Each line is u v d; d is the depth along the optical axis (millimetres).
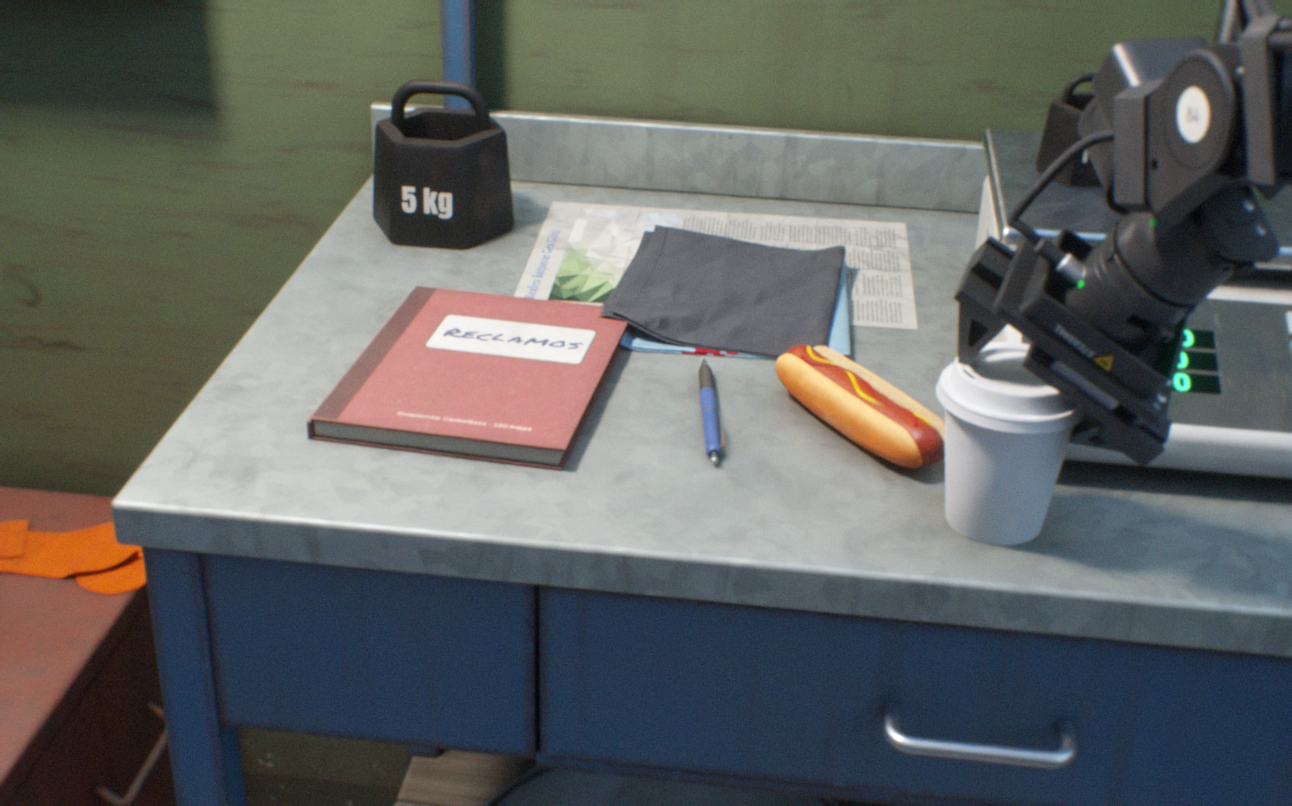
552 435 1010
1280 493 1003
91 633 1451
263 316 1188
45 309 1591
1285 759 947
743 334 1166
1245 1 716
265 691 1030
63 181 1525
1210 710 938
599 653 975
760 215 1389
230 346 1584
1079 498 991
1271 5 703
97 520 1614
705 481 998
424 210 1294
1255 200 814
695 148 1410
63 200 1534
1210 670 925
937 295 1252
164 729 1622
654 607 955
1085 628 912
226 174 1500
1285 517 978
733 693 976
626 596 954
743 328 1171
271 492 973
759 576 923
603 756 1011
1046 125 1138
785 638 953
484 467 1006
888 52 1370
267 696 1032
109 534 1569
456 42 1374
